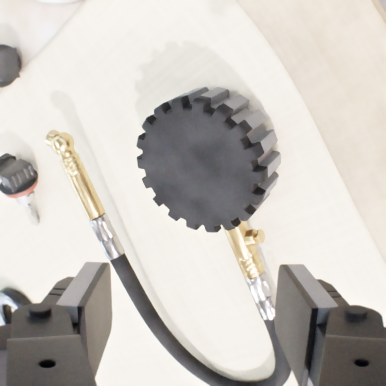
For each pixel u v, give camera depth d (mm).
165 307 315
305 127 219
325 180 223
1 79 285
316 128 216
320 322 96
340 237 230
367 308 87
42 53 289
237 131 203
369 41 187
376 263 224
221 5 216
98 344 109
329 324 84
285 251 250
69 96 290
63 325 82
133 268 317
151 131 227
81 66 276
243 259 242
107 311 124
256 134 216
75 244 341
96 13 256
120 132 279
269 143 215
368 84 195
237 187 215
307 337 96
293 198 236
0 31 304
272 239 251
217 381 303
